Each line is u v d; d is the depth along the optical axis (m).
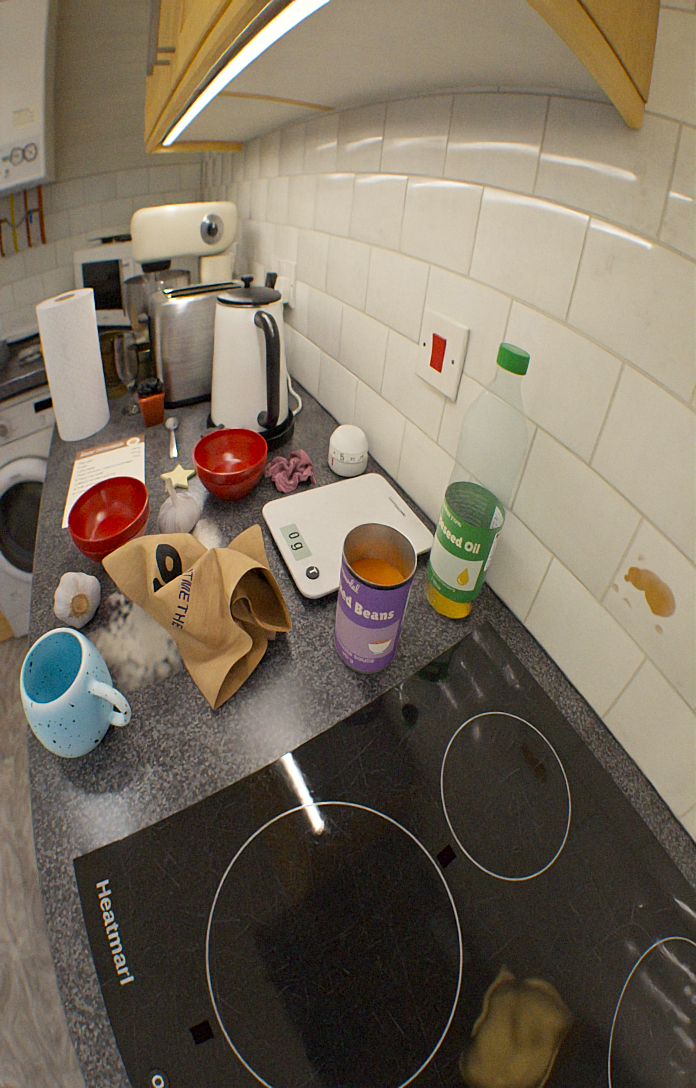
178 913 0.232
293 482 0.613
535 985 0.218
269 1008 0.201
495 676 0.425
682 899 0.247
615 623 0.367
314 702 0.386
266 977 0.215
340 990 0.216
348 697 0.395
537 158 0.300
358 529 0.398
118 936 0.206
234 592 0.367
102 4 0.658
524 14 0.155
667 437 0.278
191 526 0.503
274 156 0.757
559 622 0.436
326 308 0.728
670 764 0.318
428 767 0.347
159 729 0.336
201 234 0.828
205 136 0.770
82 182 1.040
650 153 0.204
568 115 0.252
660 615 0.315
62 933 0.195
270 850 0.281
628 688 0.361
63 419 0.620
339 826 0.303
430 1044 0.192
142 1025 0.169
